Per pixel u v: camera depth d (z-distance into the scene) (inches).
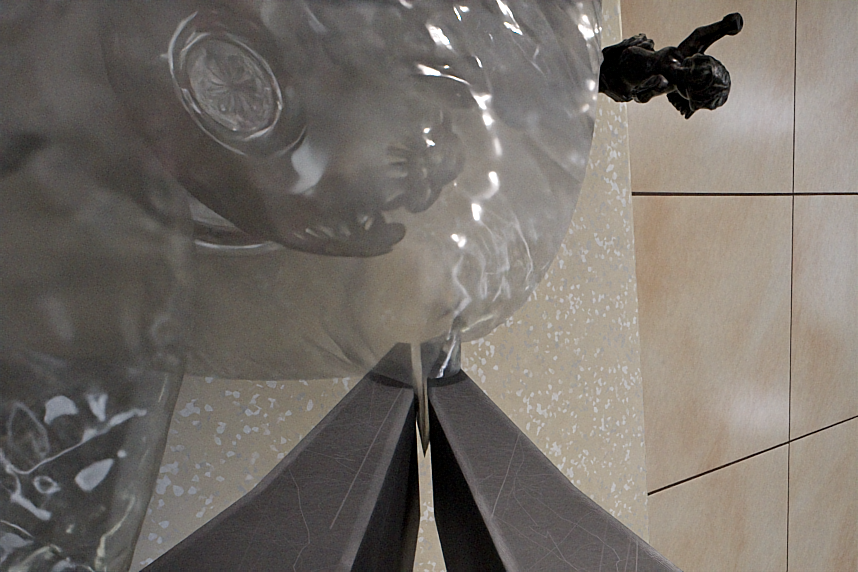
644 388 66.02
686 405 70.35
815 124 76.47
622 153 12.54
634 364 13.57
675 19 61.26
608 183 12.44
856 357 90.53
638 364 13.64
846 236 84.11
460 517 3.77
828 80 76.66
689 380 70.00
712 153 66.80
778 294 77.25
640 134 60.70
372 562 3.30
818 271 81.54
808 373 83.85
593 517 3.42
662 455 69.27
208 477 9.12
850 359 89.64
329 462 3.45
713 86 7.03
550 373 12.28
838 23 76.14
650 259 63.78
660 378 67.22
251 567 2.87
